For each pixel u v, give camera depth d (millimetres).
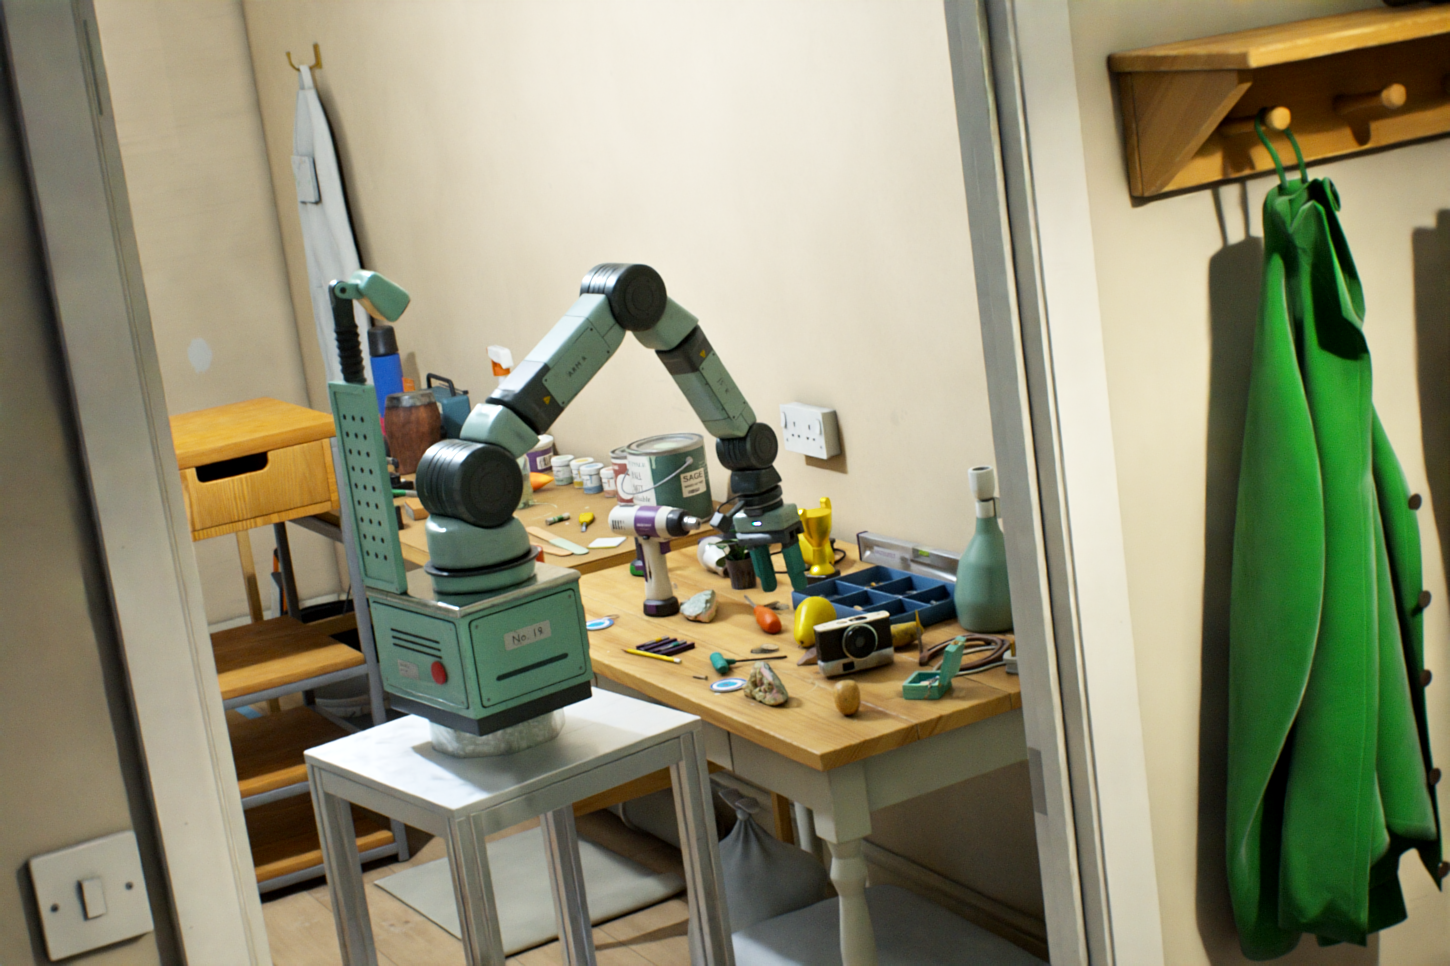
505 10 5330
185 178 6847
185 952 1933
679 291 4898
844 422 4441
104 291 1845
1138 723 2383
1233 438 2420
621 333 3502
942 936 3975
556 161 5270
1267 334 2279
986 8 2252
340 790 3491
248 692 5068
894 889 4232
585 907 3844
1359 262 2474
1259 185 2398
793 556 3710
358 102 6228
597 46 4979
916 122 4023
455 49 5614
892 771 3497
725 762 3744
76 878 1889
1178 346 2372
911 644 3798
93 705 1889
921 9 3939
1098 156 2297
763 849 4380
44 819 1880
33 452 1843
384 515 3396
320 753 3537
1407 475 2543
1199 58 2173
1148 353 2354
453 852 3259
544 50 5201
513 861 5183
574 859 3823
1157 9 2311
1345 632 2290
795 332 4526
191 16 6799
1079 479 2319
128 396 1864
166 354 6880
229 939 1956
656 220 4918
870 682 3638
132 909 1914
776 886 4338
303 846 5263
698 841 3485
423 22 5744
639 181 4946
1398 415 2526
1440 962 2658
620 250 5091
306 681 5128
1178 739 2432
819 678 3691
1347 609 2288
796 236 4446
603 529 4788
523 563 3381
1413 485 2549
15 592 1849
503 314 5705
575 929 3835
